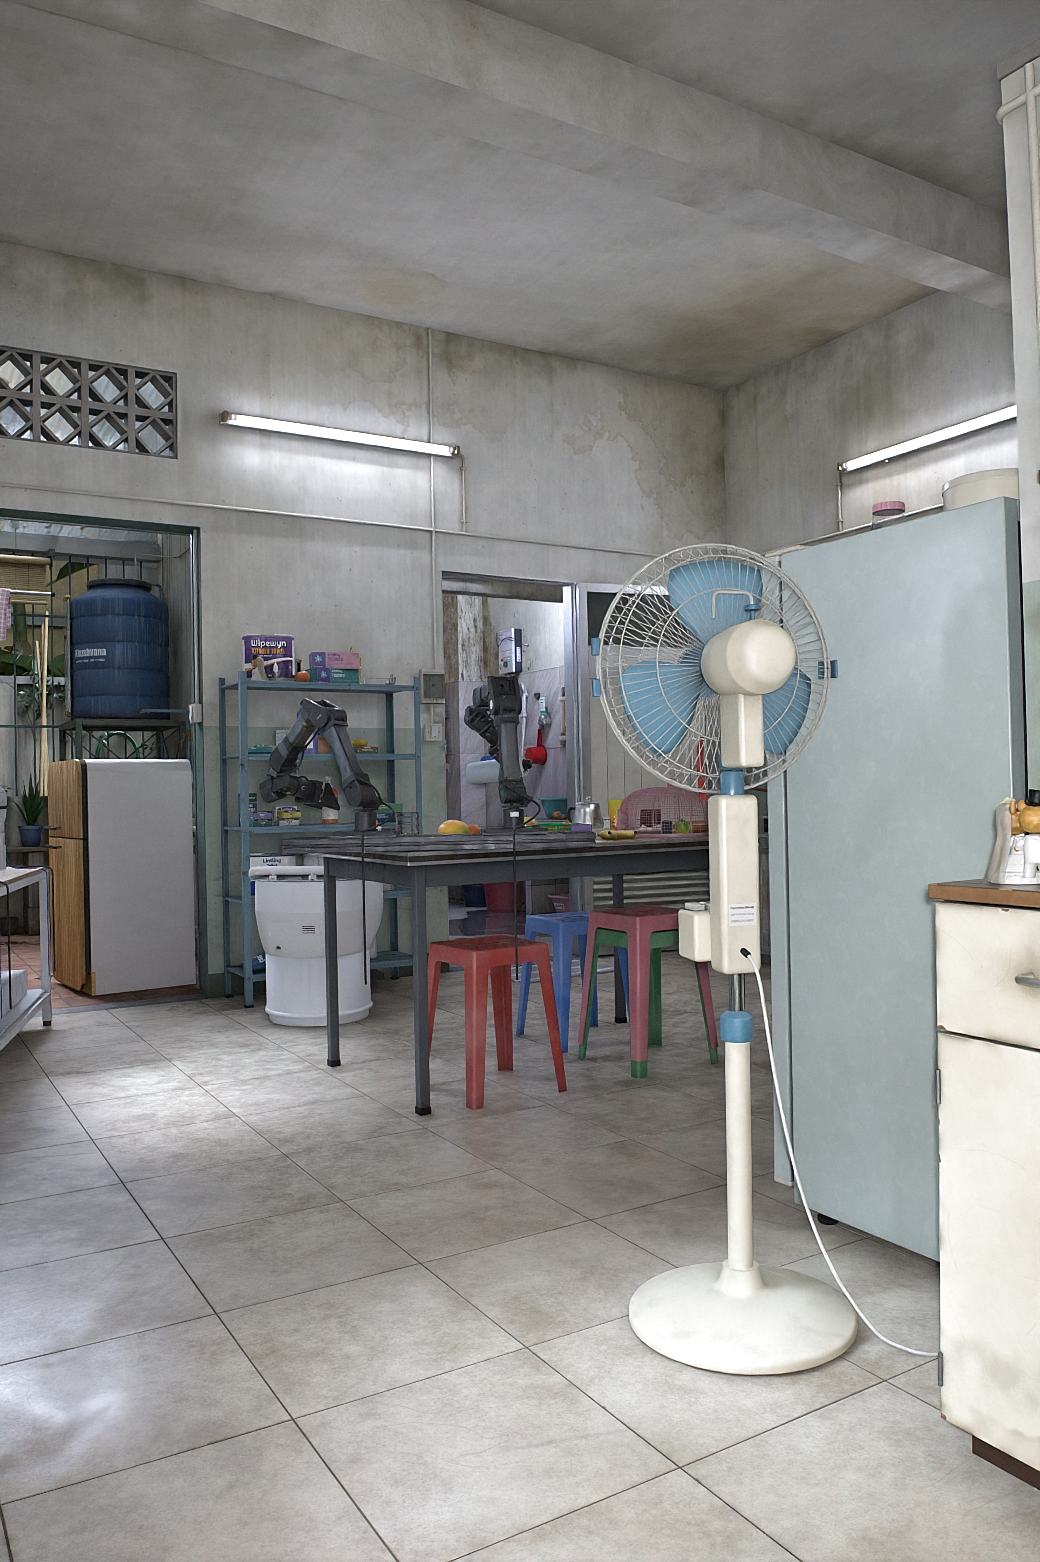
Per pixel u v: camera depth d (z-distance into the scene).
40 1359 1.802
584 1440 1.556
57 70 3.577
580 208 4.569
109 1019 4.645
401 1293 2.038
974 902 1.498
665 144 3.700
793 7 3.365
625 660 6.207
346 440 5.456
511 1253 2.210
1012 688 1.899
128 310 4.966
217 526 5.162
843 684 2.215
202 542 5.125
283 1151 2.877
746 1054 1.885
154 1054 3.994
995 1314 1.399
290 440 5.349
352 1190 2.583
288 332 5.351
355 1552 1.325
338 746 3.286
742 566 1.960
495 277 5.183
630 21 3.424
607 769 6.177
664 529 6.503
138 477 4.981
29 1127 3.112
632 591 6.232
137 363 4.984
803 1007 2.320
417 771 5.284
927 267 4.533
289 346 5.353
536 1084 3.497
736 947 1.871
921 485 5.506
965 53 3.586
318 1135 3.010
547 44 3.465
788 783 2.349
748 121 3.896
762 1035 4.115
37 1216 2.437
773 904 2.392
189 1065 3.823
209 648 5.134
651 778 6.261
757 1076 3.531
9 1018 3.923
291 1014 4.436
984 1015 1.412
